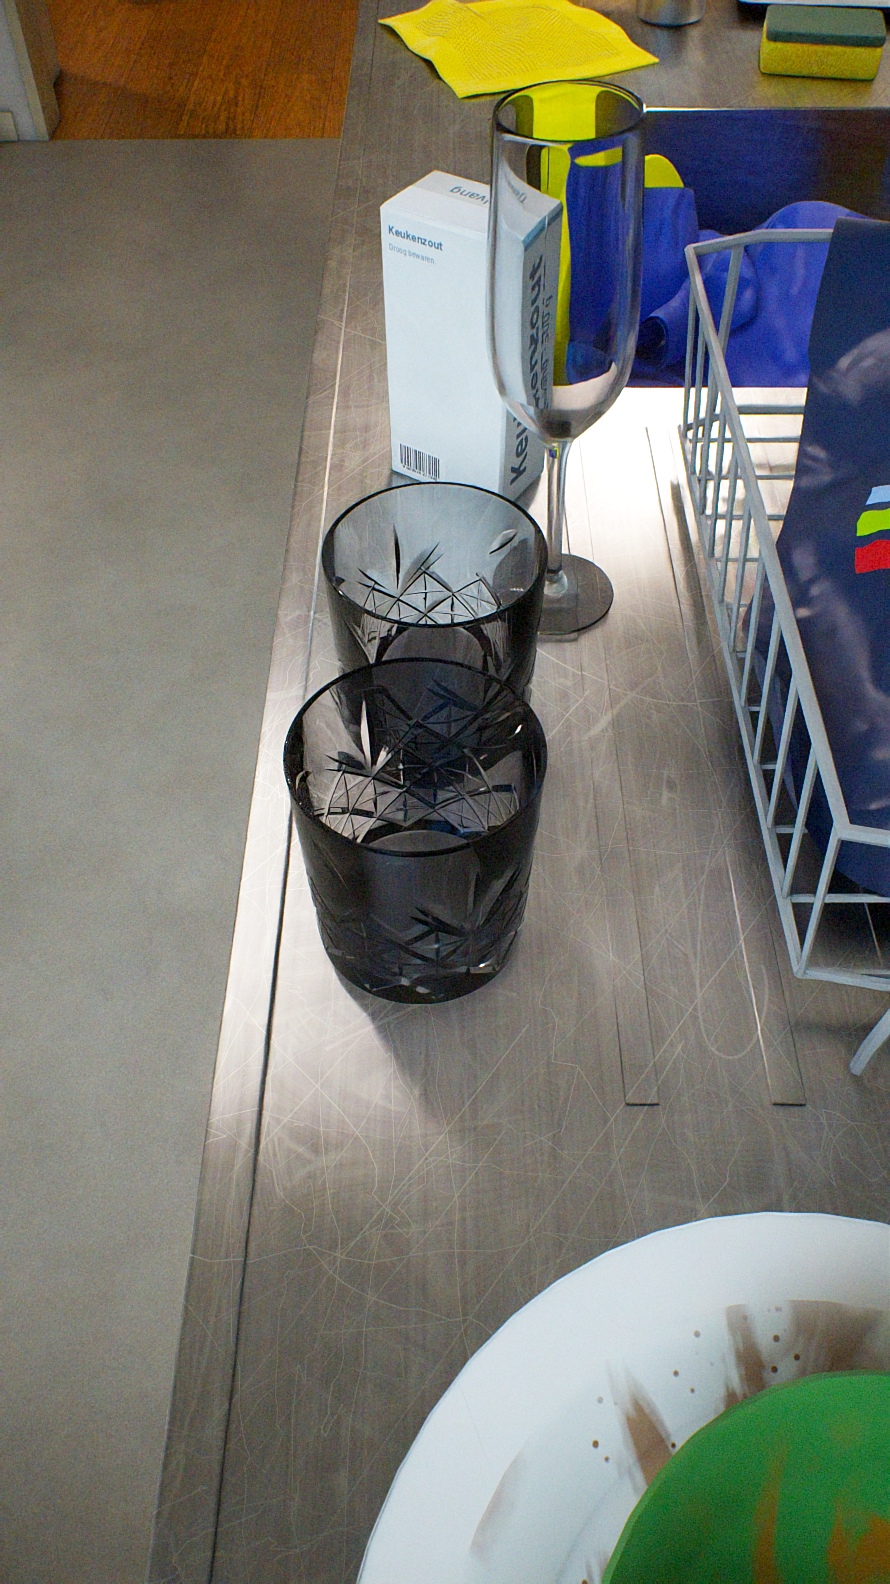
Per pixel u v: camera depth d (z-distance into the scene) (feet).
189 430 7.251
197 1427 1.103
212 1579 1.035
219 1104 1.307
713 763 1.625
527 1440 1.049
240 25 11.645
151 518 6.703
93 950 4.886
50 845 5.233
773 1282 1.132
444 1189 1.254
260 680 5.877
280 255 8.657
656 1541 0.883
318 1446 1.101
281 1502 1.072
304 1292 1.188
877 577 1.662
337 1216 1.237
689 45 3.324
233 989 1.399
